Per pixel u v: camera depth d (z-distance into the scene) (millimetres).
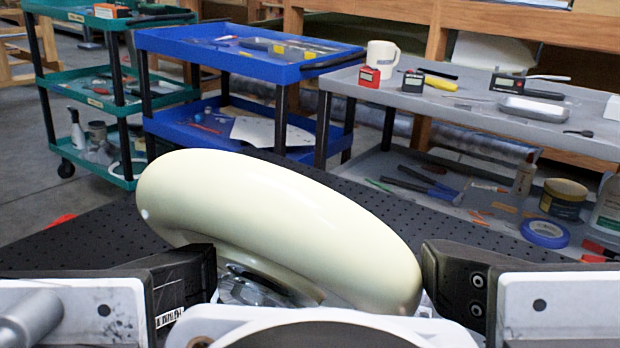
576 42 1296
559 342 95
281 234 137
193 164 149
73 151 2346
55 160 2604
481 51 1619
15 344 85
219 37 1944
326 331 65
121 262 698
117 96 1832
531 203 1393
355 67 1372
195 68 2109
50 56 3555
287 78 1323
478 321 141
